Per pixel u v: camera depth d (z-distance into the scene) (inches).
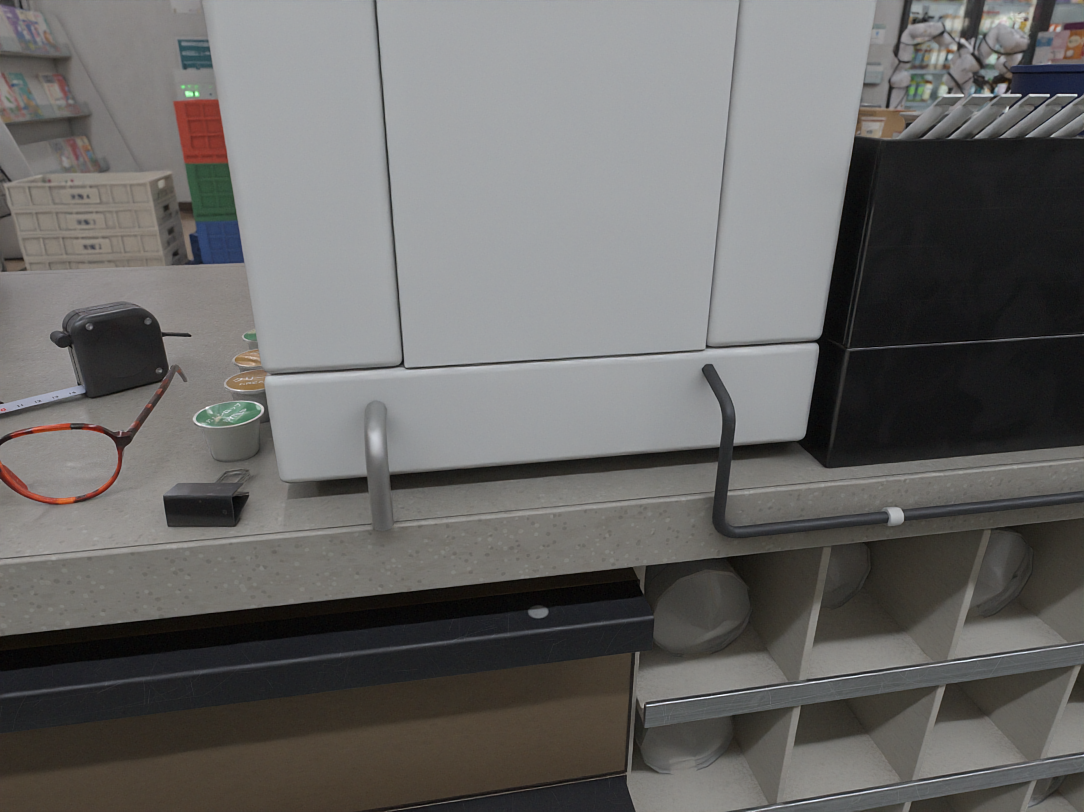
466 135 12.31
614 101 12.51
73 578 13.18
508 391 14.30
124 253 136.70
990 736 24.61
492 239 13.07
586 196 13.06
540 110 12.36
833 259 14.43
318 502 14.67
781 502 15.31
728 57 12.55
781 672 20.80
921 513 15.65
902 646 21.76
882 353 14.99
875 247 14.01
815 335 15.01
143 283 30.53
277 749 17.39
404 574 14.38
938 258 14.35
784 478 15.57
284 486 15.25
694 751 23.22
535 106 12.32
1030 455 16.53
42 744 16.17
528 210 12.98
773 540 15.68
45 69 213.93
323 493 14.99
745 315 14.54
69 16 217.49
